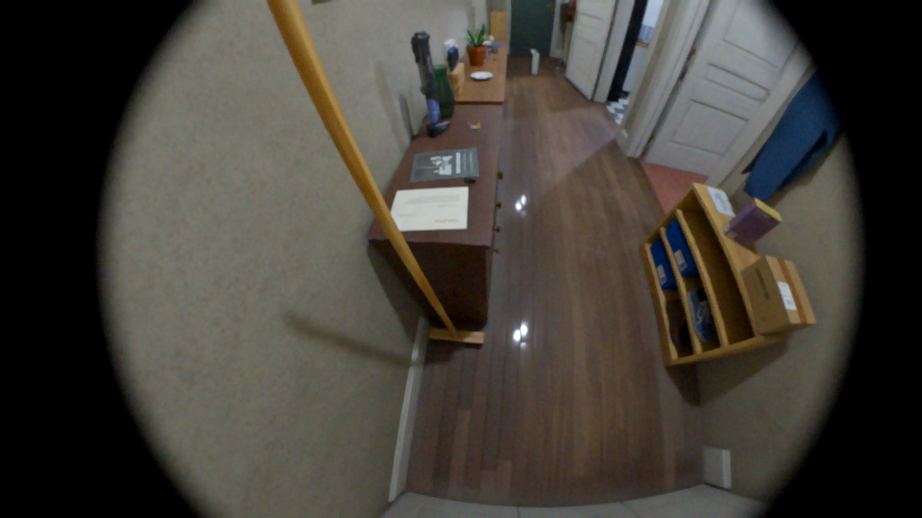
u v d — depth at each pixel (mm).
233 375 220
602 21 1914
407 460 851
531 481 809
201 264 187
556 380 1052
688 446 791
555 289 1312
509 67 3492
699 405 891
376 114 554
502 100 946
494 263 1417
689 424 850
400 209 599
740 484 493
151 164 116
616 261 1393
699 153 1694
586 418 943
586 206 1647
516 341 1168
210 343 193
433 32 837
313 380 387
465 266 657
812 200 440
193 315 174
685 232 980
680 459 765
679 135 1619
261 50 204
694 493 607
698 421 848
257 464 221
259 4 168
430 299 626
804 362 423
